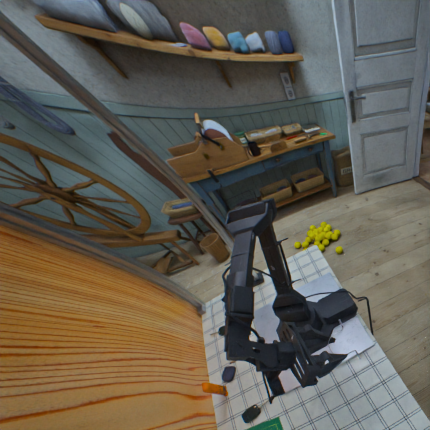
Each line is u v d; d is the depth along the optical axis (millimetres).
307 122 1873
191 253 1997
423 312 1528
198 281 1769
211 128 1260
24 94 1283
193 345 625
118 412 379
